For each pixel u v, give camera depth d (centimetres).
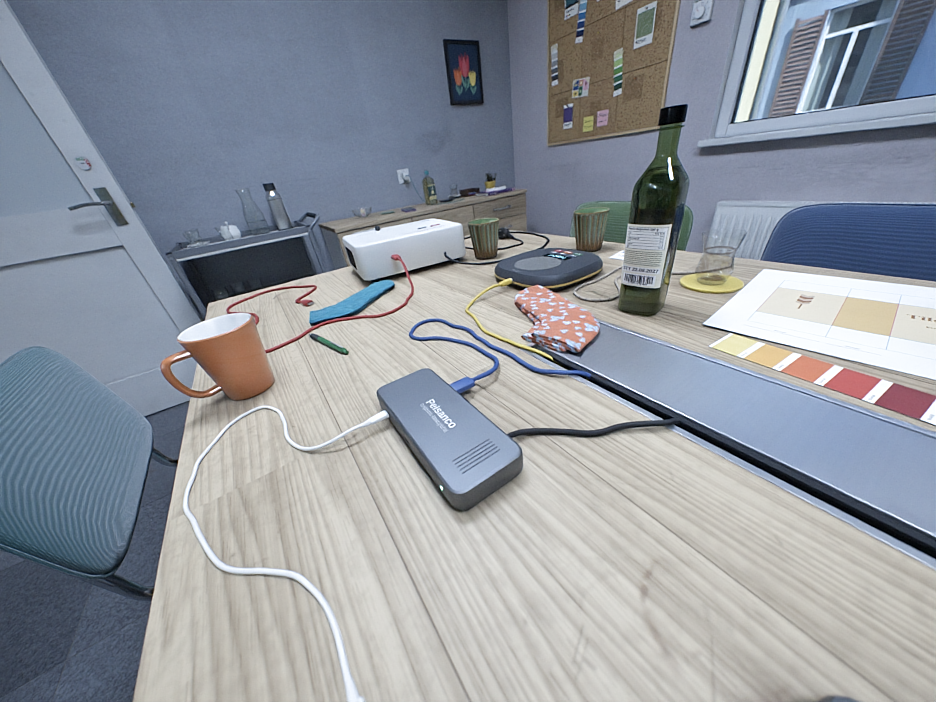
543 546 23.4
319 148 194.0
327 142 195.1
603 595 20.4
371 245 78.8
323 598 21.9
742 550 21.6
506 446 28.5
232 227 174.0
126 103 148.1
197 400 46.2
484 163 256.3
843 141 127.2
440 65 213.2
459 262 85.5
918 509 22.4
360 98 196.0
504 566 22.6
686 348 42.4
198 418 42.4
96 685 79.5
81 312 150.7
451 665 18.5
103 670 81.9
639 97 177.5
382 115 205.6
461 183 251.9
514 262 73.8
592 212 86.0
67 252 140.5
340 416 39.1
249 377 43.5
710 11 142.3
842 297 48.5
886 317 42.6
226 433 39.0
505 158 264.8
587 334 46.1
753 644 17.7
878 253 65.1
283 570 23.9
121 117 148.8
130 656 83.8
